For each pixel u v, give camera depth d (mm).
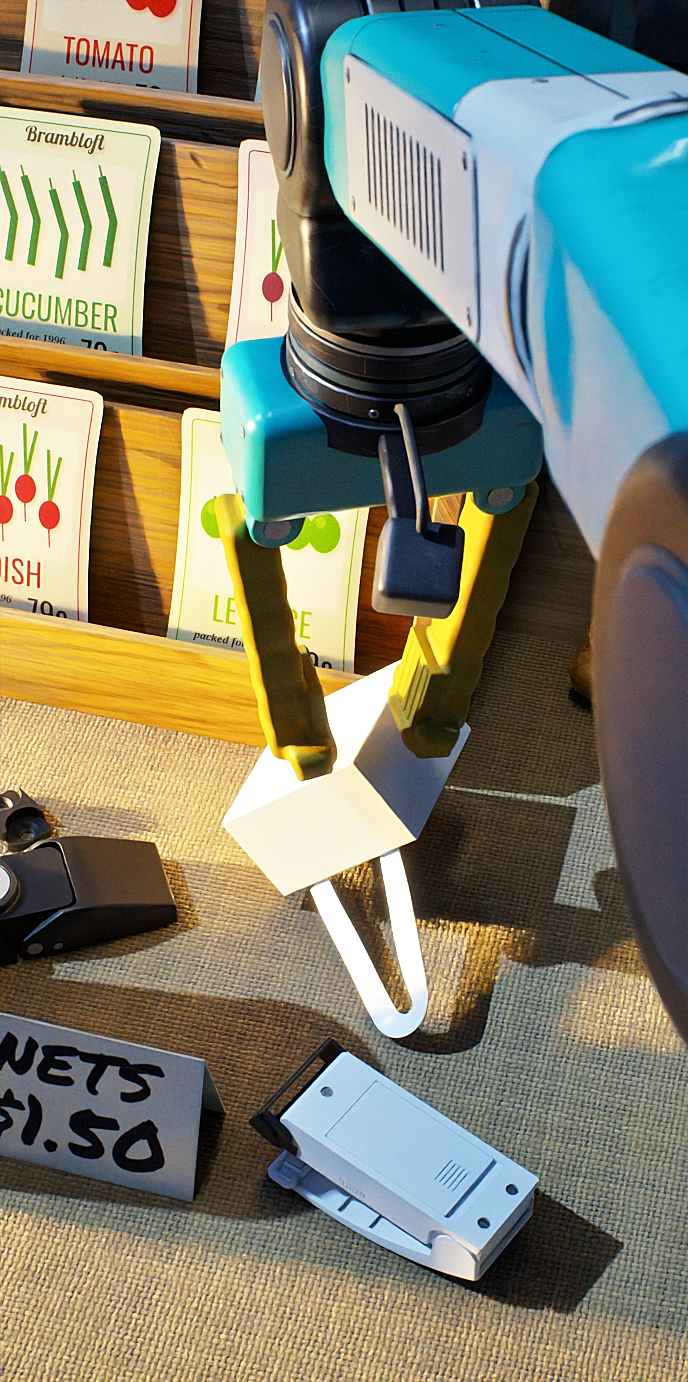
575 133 431
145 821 975
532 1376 791
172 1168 838
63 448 985
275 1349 799
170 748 1005
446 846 967
